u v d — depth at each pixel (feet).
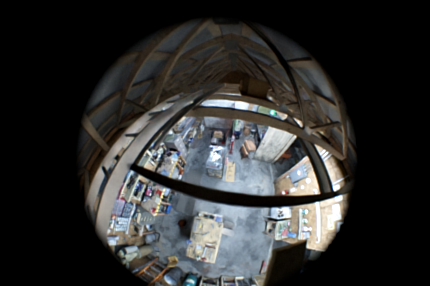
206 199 0.629
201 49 1.243
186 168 11.043
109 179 0.438
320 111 1.473
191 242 4.052
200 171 10.754
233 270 3.377
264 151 9.672
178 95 2.719
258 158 11.180
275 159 10.180
